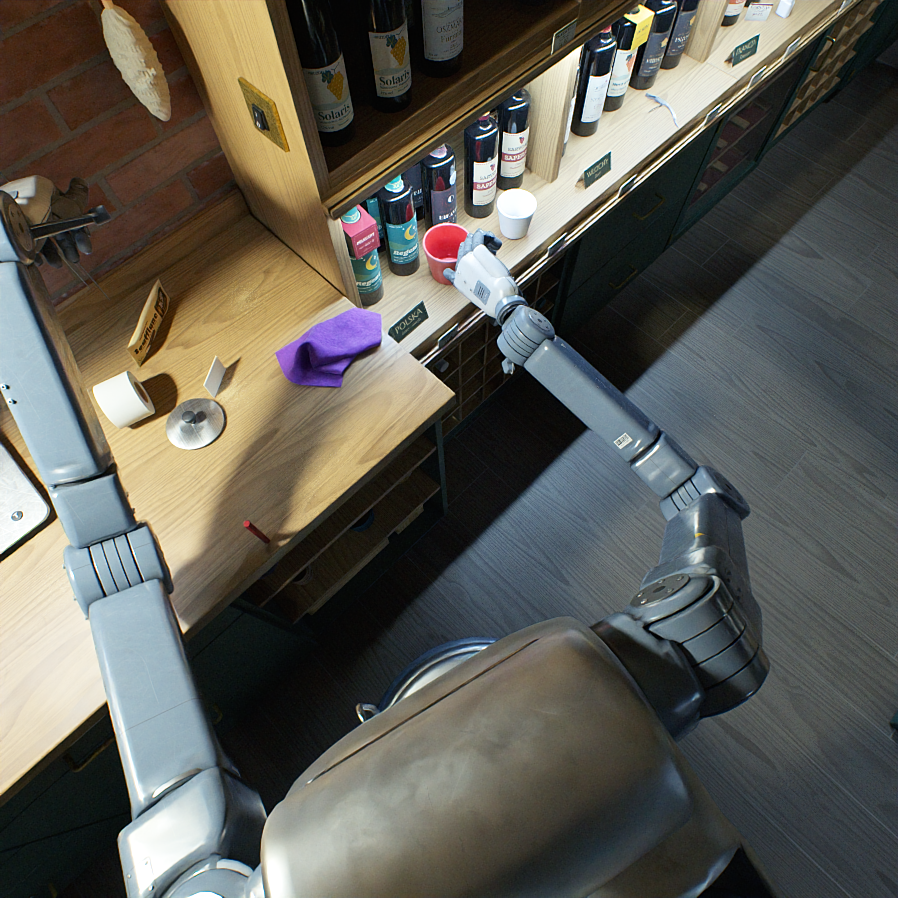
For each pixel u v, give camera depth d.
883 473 1.945
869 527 1.872
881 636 1.740
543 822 0.267
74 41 0.843
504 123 1.290
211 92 0.973
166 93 0.916
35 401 0.683
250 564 0.947
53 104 0.877
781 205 2.423
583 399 1.038
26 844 1.082
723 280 2.274
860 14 2.161
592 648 0.311
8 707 0.867
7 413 1.066
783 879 1.506
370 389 1.073
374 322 1.131
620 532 1.880
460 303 1.319
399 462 1.318
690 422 2.032
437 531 1.891
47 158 0.917
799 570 1.822
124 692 0.635
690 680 0.542
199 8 0.806
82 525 0.737
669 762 0.279
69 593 0.933
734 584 0.643
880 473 1.945
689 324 2.195
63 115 0.895
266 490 0.998
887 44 2.619
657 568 0.723
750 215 2.404
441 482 1.543
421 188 1.338
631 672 0.537
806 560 1.834
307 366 1.090
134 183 1.041
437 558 1.856
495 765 0.279
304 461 1.018
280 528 0.970
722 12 1.517
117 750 1.094
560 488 1.943
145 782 0.574
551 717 0.288
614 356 2.144
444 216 1.307
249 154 1.035
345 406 1.060
